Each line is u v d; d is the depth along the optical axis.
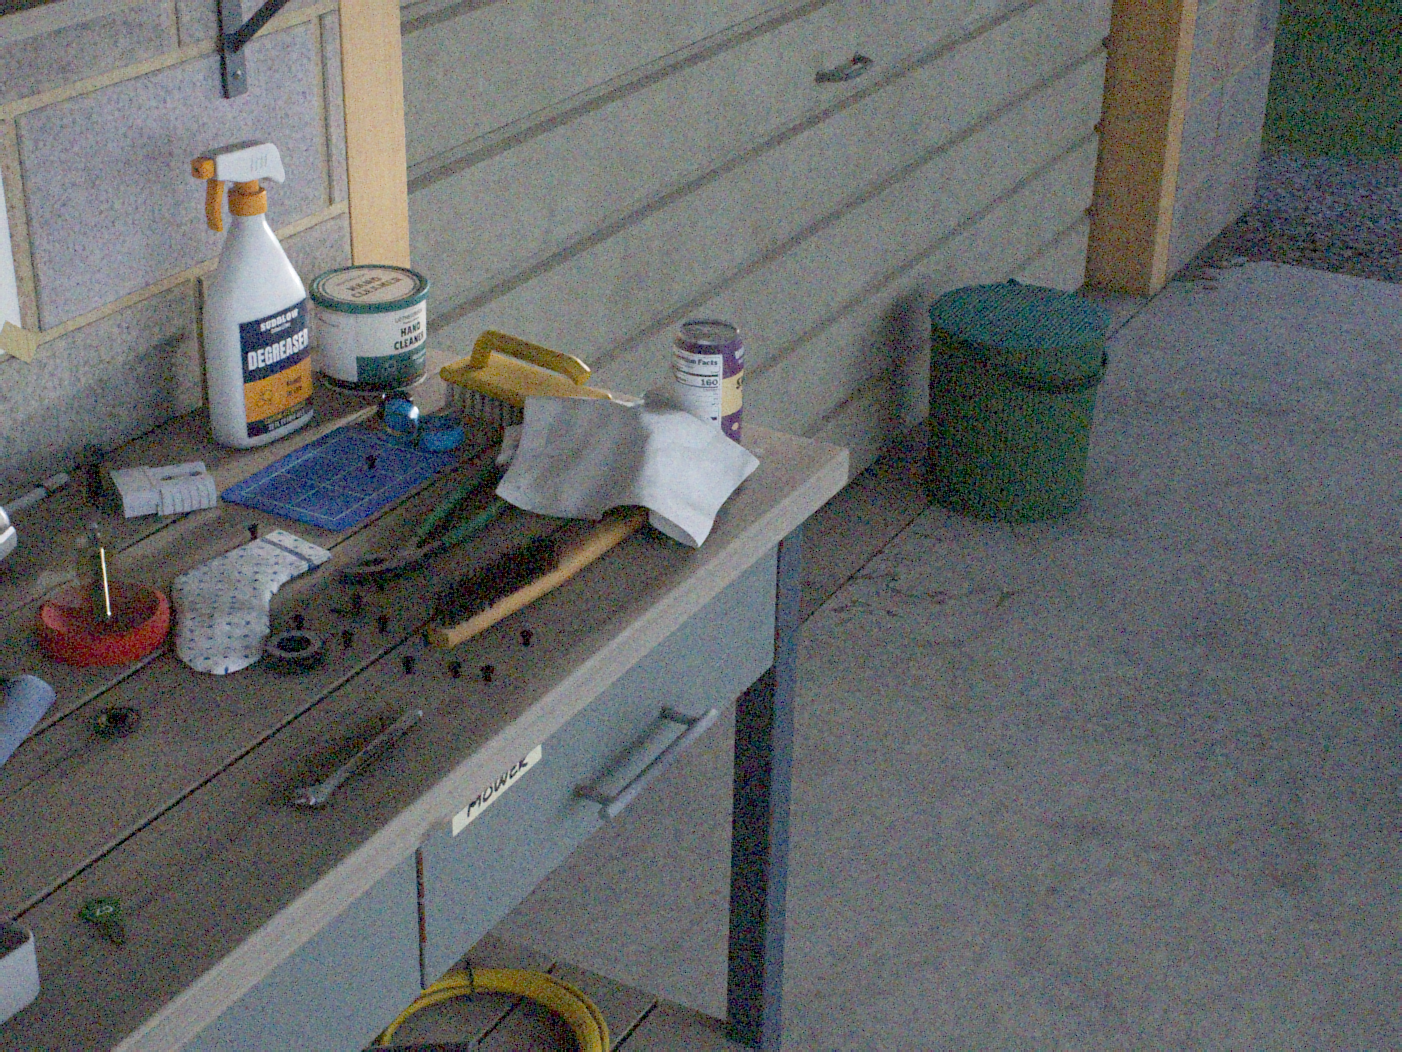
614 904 2.910
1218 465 4.177
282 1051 1.509
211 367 2.021
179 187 2.052
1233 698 3.412
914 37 3.854
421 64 2.598
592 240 3.051
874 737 3.291
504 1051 2.310
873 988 2.764
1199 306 4.929
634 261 3.155
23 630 1.741
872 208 3.862
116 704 1.645
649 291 3.215
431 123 2.642
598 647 1.734
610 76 2.982
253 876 1.455
